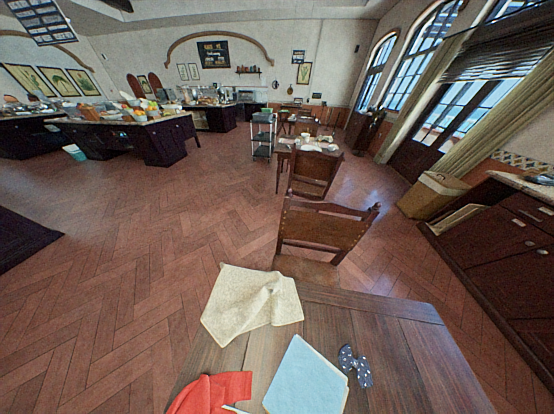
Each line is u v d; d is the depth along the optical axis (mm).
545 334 728
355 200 2069
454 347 363
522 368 753
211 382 305
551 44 1054
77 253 1253
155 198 1955
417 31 2626
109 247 1323
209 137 4431
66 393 643
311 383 313
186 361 336
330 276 781
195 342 366
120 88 6938
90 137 2510
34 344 767
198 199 1966
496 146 1273
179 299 1023
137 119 2036
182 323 912
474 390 302
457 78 1794
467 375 321
